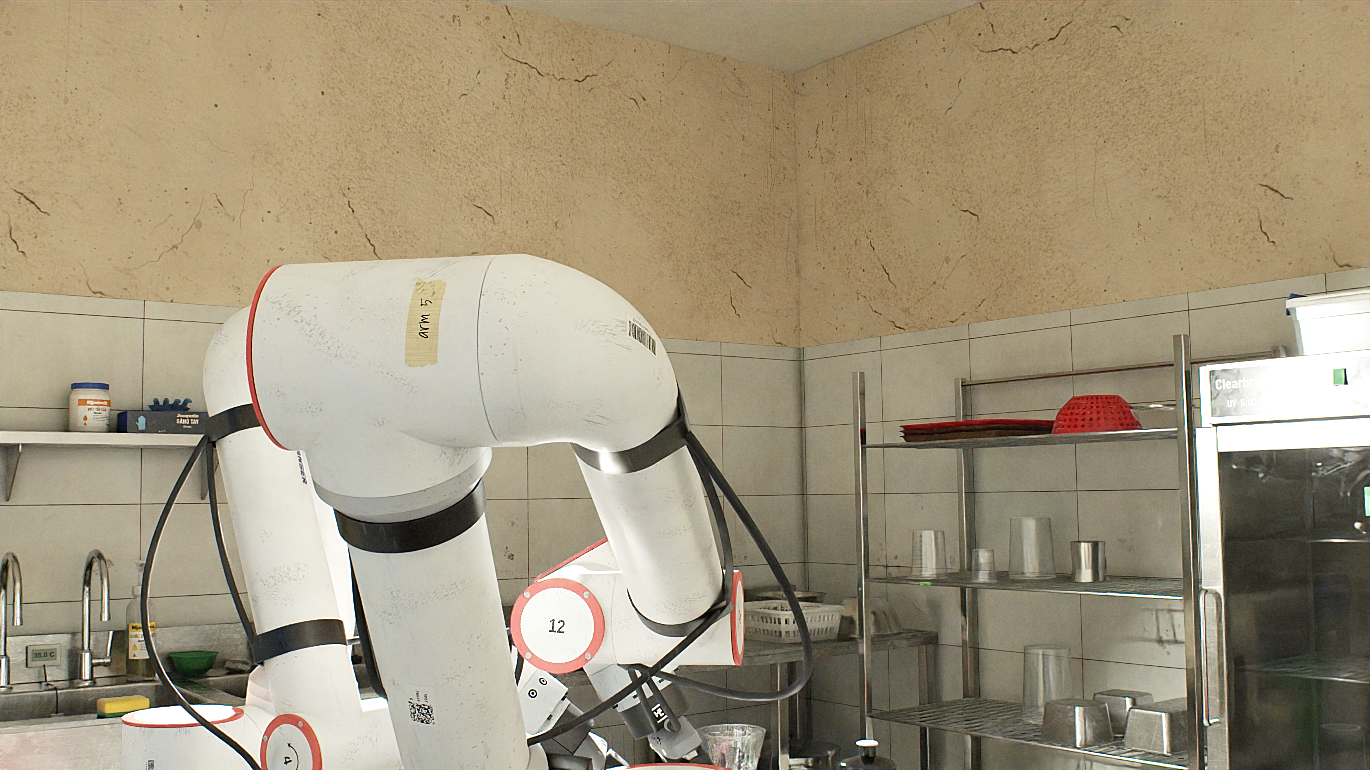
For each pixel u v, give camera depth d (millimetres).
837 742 4706
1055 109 4050
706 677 4573
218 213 3672
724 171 4799
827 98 4883
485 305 746
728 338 4751
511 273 758
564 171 4381
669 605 1004
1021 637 4074
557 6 4308
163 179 3585
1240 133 3547
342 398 759
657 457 831
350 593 1380
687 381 4620
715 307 4726
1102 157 3906
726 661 1087
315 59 3879
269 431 782
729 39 4652
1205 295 3613
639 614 1045
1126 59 3848
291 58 3834
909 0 4292
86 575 3287
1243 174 3537
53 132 3419
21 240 3353
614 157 4508
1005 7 4221
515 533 4163
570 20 4439
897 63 4601
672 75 4687
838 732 4704
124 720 1257
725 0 4278
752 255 4849
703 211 4725
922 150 4492
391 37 4034
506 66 4275
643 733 1193
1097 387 3888
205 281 3636
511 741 923
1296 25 3424
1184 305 3665
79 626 3365
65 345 3397
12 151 3354
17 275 3341
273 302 768
